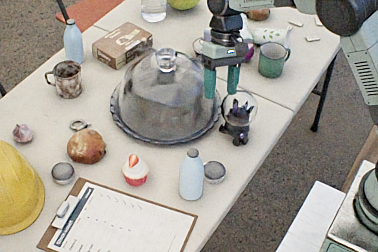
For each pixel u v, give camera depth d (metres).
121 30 1.781
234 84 1.342
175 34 1.854
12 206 1.257
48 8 3.245
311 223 1.476
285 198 2.330
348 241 1.156
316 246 1.425
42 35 3.056
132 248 1.272
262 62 1.688
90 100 1.618
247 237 2.189
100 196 1.373
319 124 2.644
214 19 1.257
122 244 1.279
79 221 1.317
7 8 3.242
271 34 1.775
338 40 1.874
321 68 1.764
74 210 1.339
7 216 1.261
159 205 1.363
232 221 2.240
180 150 1.497
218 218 1.353
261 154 1.498
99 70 1.713
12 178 1.253
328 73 2.357
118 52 1.701
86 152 1.422
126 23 1.809
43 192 1.372
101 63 1.737
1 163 1.259
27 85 1.655
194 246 1.290
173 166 1.457
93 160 1.437
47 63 1.730
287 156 2.495
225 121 1.529
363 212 1.211
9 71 2.834
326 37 1.882
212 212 1.360
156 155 1.481
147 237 1.295
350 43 1.020
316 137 2.583
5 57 2.913
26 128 1.477
